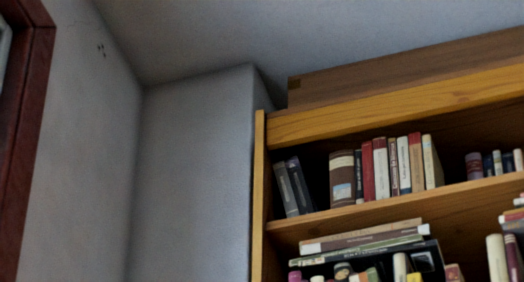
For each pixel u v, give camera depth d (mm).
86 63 2771
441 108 2642
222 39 2967
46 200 2441
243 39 2966
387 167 2643
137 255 2757
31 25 2521
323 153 2849
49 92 2557
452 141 2817
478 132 2795
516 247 2400
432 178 2599
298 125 2733
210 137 2907
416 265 2489
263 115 2767
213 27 2941
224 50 2992
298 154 2853
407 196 2534
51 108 2550
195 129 2938
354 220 2569
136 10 2906
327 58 3006
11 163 2309
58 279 2419
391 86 2718
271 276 2567
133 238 2791
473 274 2691
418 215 2556
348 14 2908
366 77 2885
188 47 2986
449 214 2552
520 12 2898
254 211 2607
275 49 2988
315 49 2986
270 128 2754
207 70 3039
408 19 2917
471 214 2552
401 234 2473
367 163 2668
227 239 2706
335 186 2674
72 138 2617
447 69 2825
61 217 2489
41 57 2522
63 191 2522
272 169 2744
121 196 2803
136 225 2812
